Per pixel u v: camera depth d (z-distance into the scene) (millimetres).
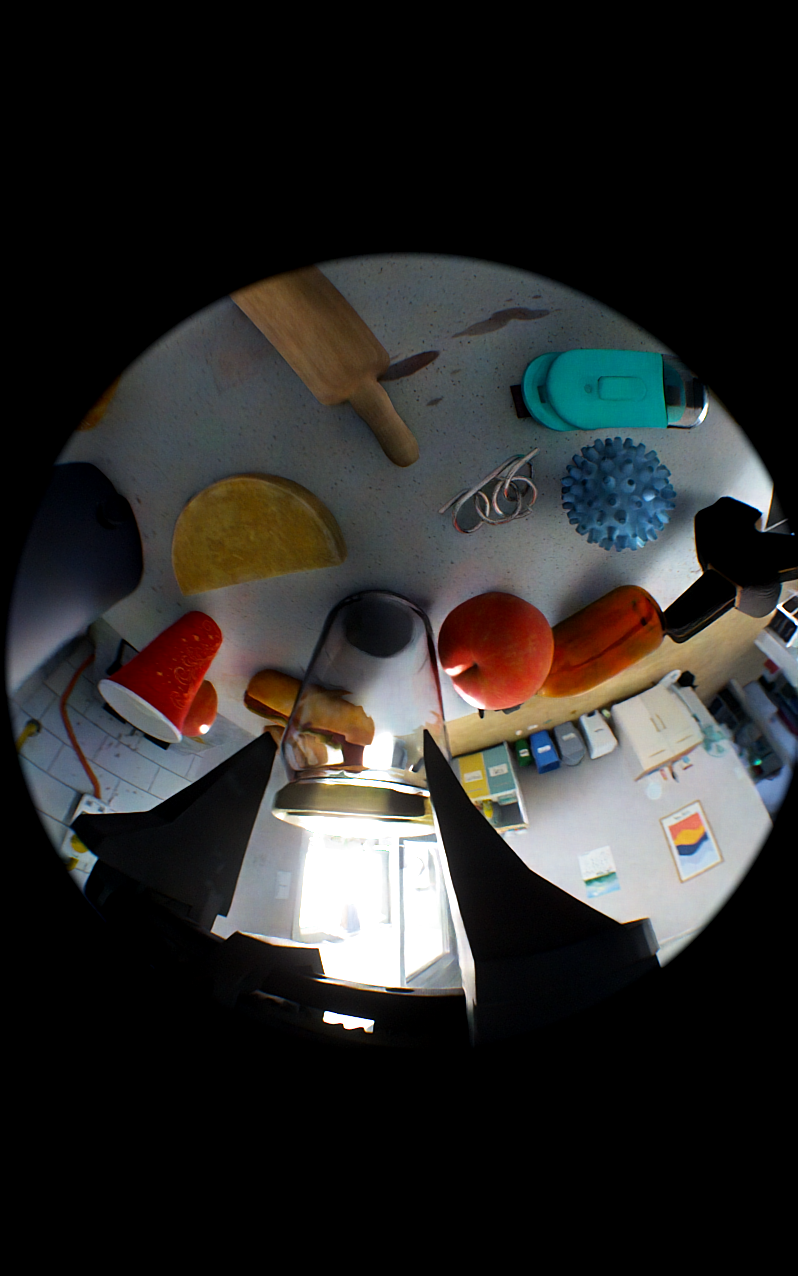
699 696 2125
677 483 101
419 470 123
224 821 63
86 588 88
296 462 115
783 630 918
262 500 107
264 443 103
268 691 209
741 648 1450
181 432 84
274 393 83
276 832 794
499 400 91
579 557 158
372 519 144
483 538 153
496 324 58
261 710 217
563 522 141
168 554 142
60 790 208
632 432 87
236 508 107
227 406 81
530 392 72
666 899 761
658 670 1623
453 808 54
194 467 103
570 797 1848
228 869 58
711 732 1290
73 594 77
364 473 123
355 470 122
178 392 64
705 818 940
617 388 54
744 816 685
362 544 156
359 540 154
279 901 618
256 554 127
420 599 188
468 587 181
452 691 269
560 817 1777
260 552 127
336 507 137
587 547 152
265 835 745
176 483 106
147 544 131
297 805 71
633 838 1272
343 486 128
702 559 109
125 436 69
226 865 58
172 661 139
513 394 85
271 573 137
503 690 138
